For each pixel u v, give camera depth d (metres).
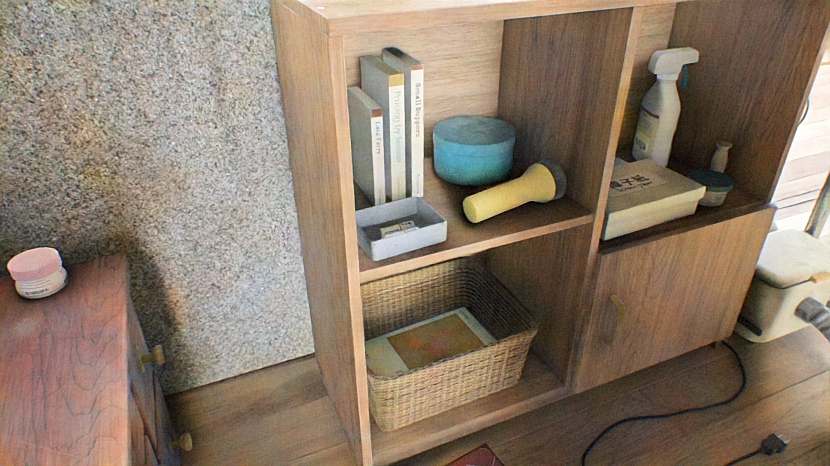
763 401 1.030
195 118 0.841
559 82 0.826
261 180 0.929
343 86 0.572
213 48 0.806
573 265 0.891
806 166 1.888
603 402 1.032
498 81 0.977
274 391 1.060
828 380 1.072
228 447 0.954
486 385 0.953
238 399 1.044
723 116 1.012
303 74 0.676
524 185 0.803
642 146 1.085
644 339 0.992
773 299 1.060
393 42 0.868
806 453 0.936
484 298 1.094
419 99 0.786
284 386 1.071
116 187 0.842
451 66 0.927
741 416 1.001
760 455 0.932
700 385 1.064
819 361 1.115
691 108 1.071
